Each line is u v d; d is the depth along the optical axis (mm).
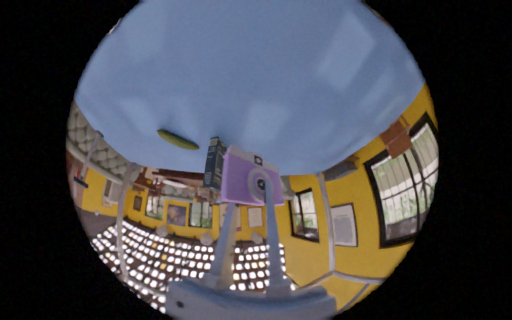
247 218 4224
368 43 72
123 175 931
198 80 196
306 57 157
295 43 134
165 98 215
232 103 264
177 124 306
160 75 158
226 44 137
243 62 174
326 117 310
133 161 541
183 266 1620
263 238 3749
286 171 778
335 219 1221
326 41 115
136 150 414
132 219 2470
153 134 328
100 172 478
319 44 125
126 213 2415
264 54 160
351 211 992
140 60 105
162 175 723
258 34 124
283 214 2909
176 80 182
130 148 390
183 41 112
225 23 100
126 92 151
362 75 154
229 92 235
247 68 186
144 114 238
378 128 340
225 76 198
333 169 1152
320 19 77
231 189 98
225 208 4246
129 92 156
